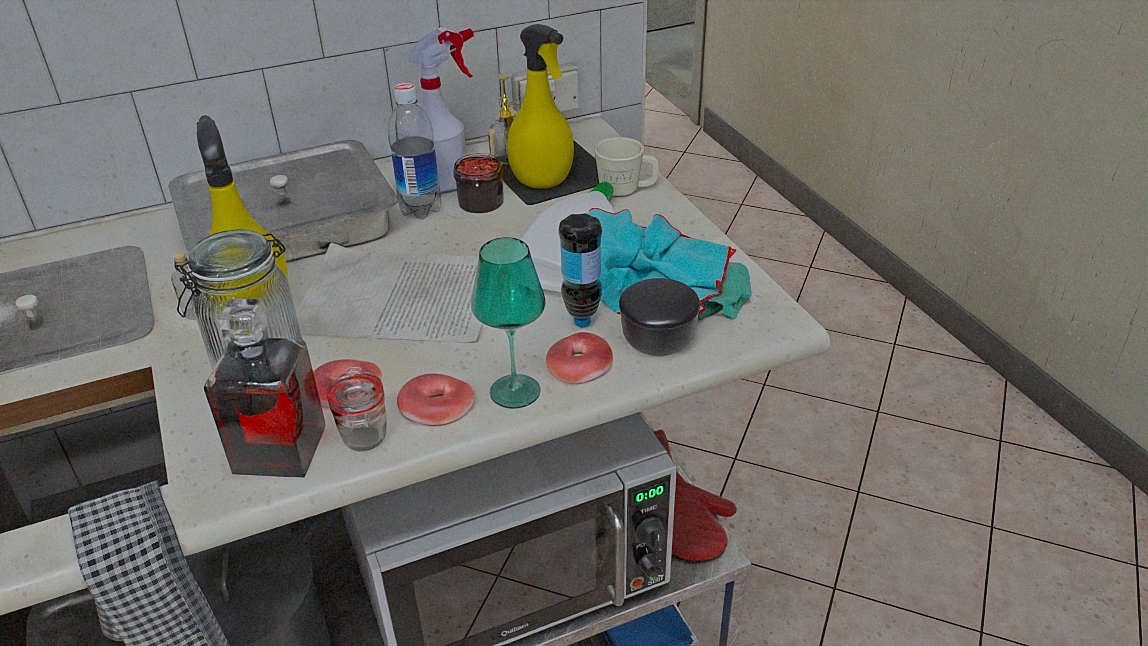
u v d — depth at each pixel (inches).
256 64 63.24
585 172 68.57
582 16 70.73
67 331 55.21
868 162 117.82
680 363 52.04
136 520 43.57
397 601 52.79
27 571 41.84
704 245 59.05
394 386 50.98
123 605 43.11
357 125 68.37
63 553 42.58
